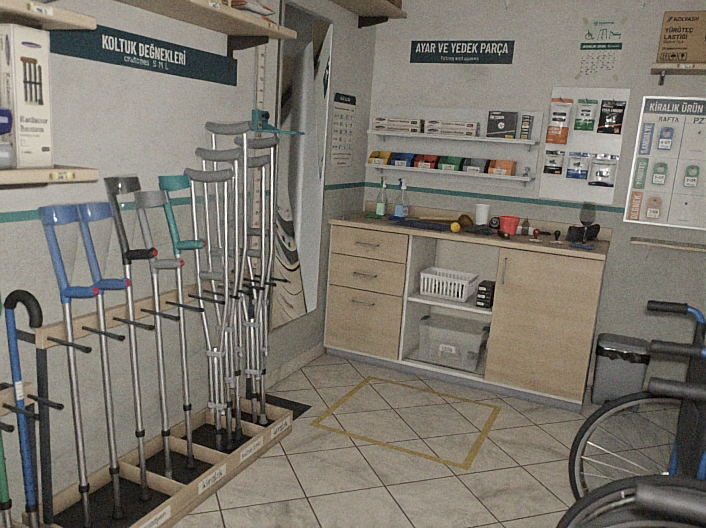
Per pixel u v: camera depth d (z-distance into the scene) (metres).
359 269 3.486
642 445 2.858
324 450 2.612
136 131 2.099
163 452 2.427
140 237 2.192
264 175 2.410
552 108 3.298
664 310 1.815
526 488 2.425
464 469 2.533
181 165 2.333
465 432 2.865
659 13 3.118
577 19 3.282
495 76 3.508
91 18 1.435
